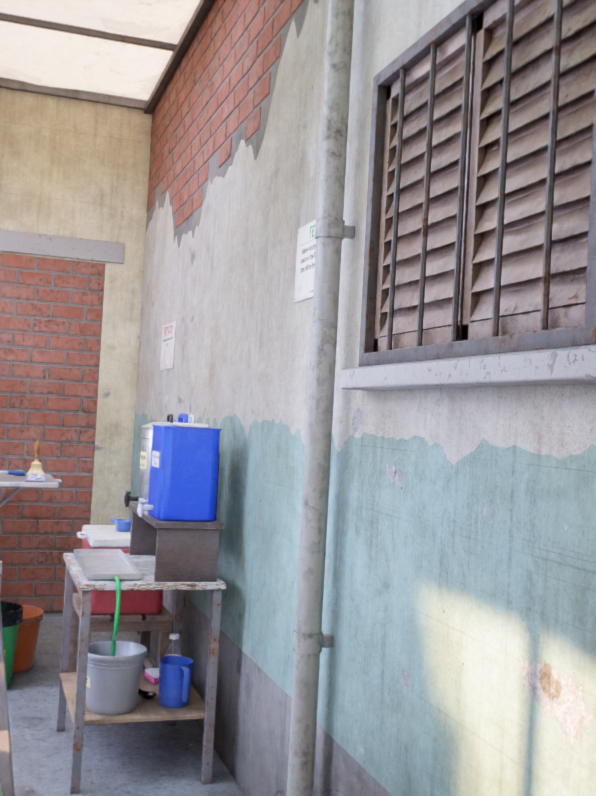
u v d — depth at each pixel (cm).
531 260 150.8
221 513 337.4
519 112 156.9
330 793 222.1
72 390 535.3
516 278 152.7
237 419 323.8
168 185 481.6
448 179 179.6
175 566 295.6
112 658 290.6
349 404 225.2
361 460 215.8
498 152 162.7
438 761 172.4
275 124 300.7
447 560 173.6
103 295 541.5
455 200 176.9
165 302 472.1
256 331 307.7
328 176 225.0
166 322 466.1
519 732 147.7
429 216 185.9
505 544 154.9
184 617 386.4
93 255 538.7
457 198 176.4
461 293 170.0
